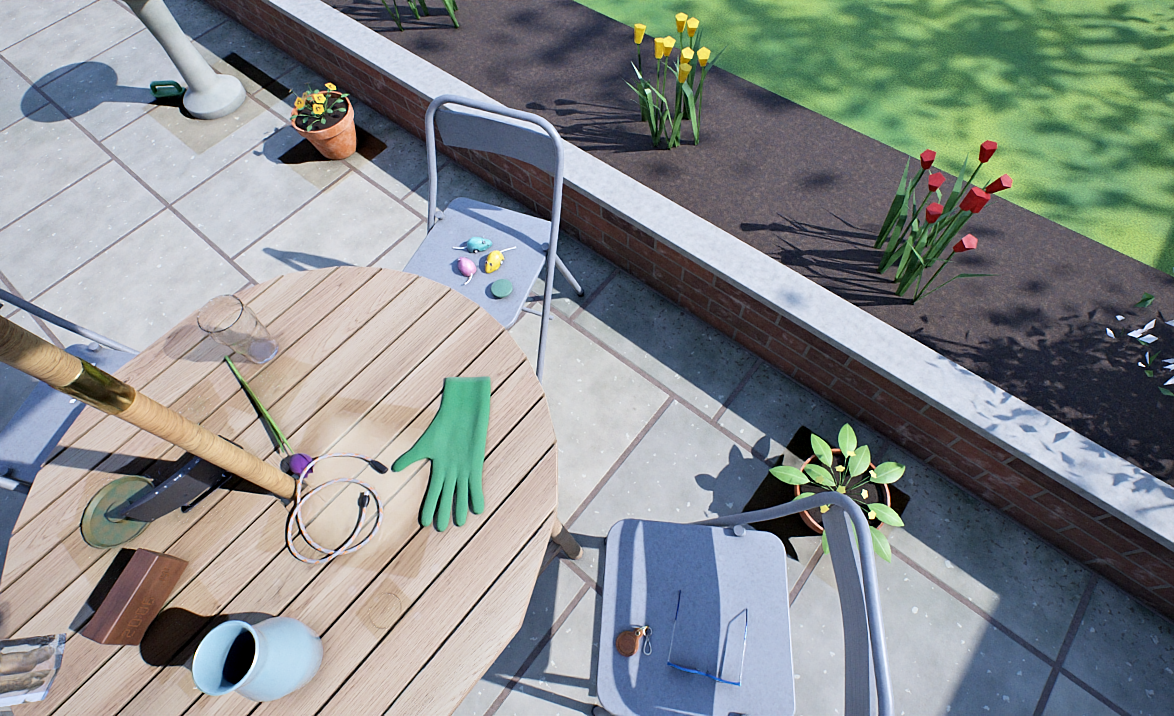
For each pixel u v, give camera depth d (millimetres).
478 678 942
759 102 2294
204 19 3071
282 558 1041
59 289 2259
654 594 1229
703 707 1129
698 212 2042
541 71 2442
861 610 959
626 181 1947
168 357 1252
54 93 2833
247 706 934
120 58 2943
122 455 1149
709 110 2285
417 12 2634
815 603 1616
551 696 1539
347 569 1027
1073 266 1867
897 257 1816
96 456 1151
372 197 2415
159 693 948
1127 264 1861
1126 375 1683
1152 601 1552
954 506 1723
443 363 1215
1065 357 1718
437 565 1024
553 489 1079
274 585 1020
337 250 2289
